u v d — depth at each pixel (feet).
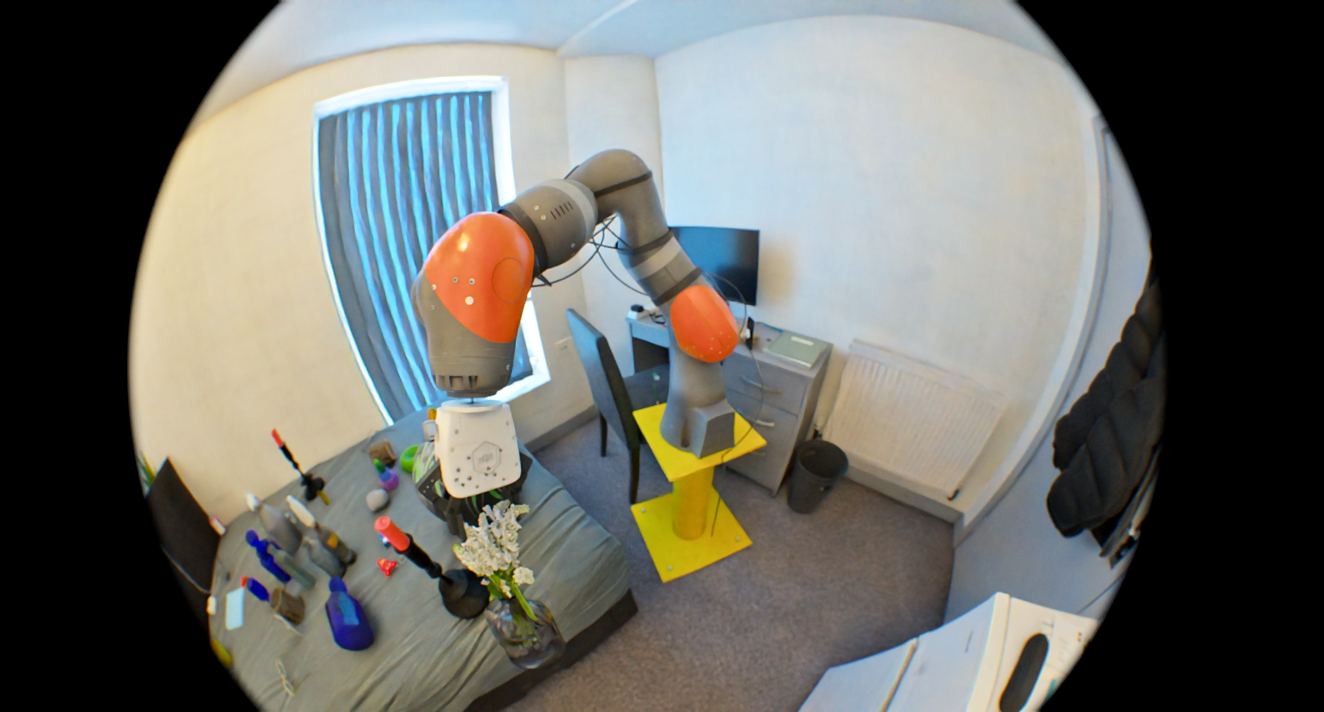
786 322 4.464
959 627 0.581
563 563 1.824
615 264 5.422
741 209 4.162
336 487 2.095
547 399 5.706
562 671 2.188
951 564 2.316
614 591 1.941
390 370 3.440
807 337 3.998
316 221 1.816
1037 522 0.891
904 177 2.261
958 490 2.692
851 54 1.716
